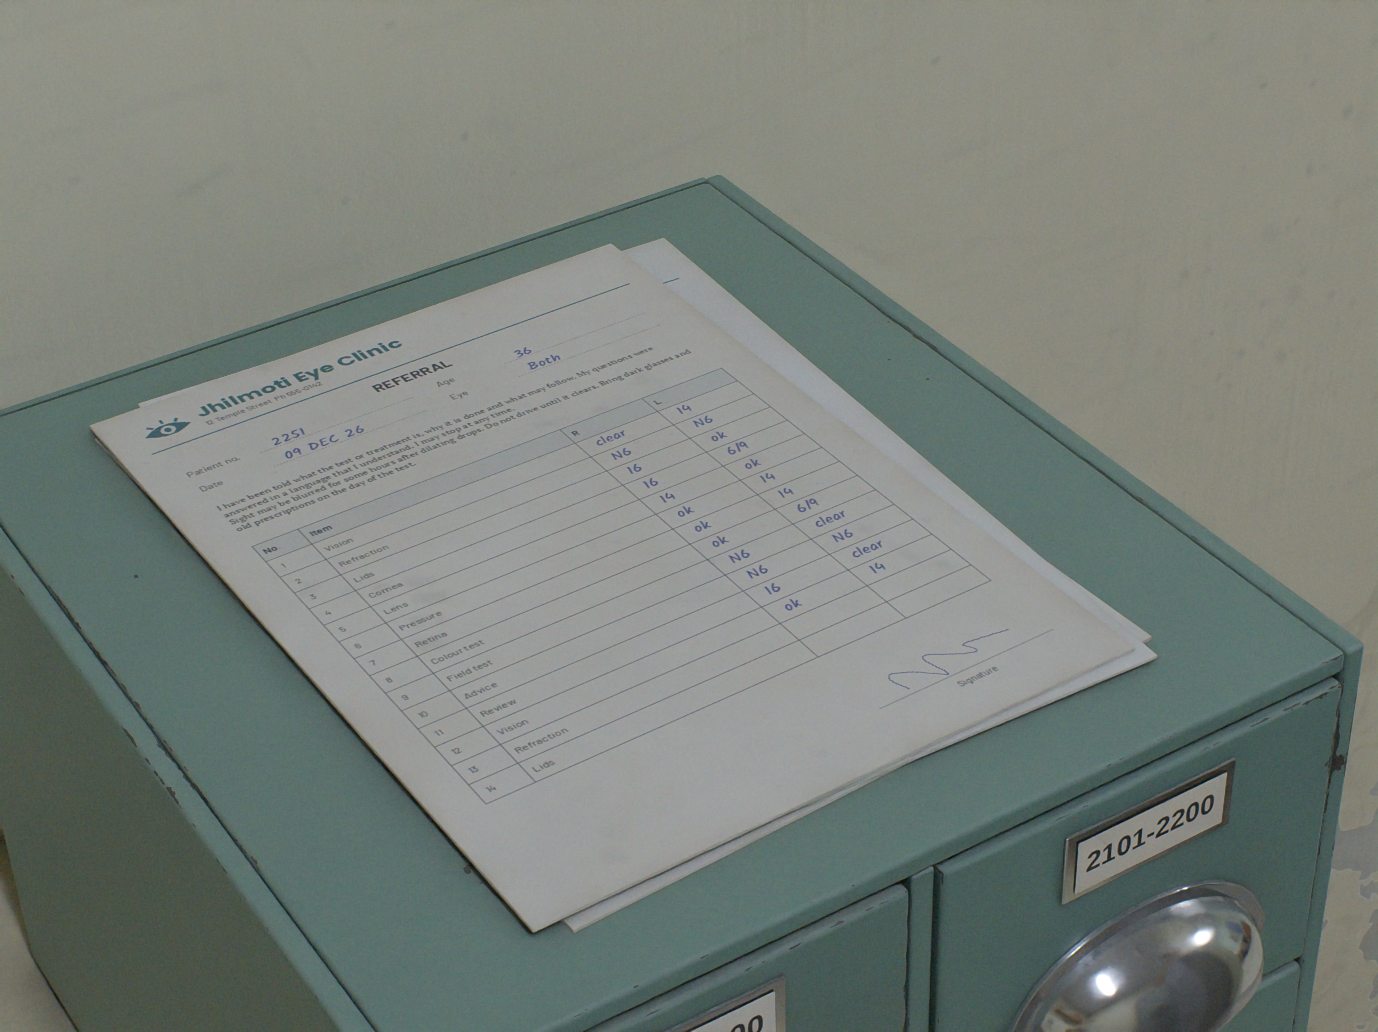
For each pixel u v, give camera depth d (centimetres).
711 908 74.2
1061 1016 81.5
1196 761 80.4
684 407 93.3
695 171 117.5
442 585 85.5
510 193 112.7
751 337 97.1
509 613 84.3
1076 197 131.2
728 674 81.6
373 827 77.2
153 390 95.9
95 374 106.1
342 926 74.0
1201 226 137.2
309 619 84.3
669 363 95.6
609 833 76.0
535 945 73.2
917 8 119.8
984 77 124.0
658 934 73.4
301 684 82.5
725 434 91.9
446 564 86.4
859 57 119.4
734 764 78.3
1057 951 81.4
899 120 122.5
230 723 81.1
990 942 79.3
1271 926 87.4
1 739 98.0
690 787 77.5
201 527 88.4
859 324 98.1
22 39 97.6
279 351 97.8
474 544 87.2
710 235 103.6
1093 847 79.4
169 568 87.4
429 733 79.7
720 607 84.2
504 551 86.9
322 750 79.9
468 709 80.6
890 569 85.5
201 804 78.2
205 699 82.0
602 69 112.1
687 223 104.4
